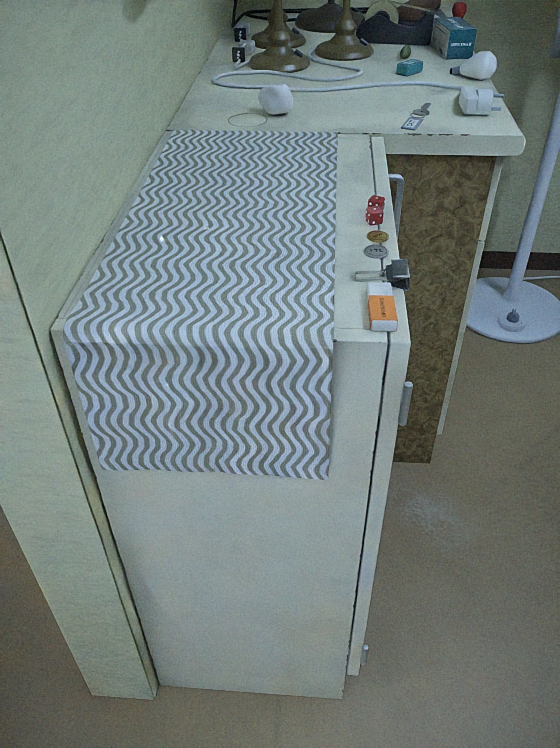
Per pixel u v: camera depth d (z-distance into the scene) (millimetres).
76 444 636
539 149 1728
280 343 540
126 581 827
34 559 762
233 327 548
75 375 578
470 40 1162
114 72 703
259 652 922
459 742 955
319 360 543
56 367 581
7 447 630
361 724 976
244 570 782
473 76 1077
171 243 665
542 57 1580
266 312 567
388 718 982
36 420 601
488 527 1247
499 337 1690
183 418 605
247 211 719
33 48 511
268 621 860
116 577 784
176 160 834
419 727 972
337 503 682
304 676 961
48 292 557
